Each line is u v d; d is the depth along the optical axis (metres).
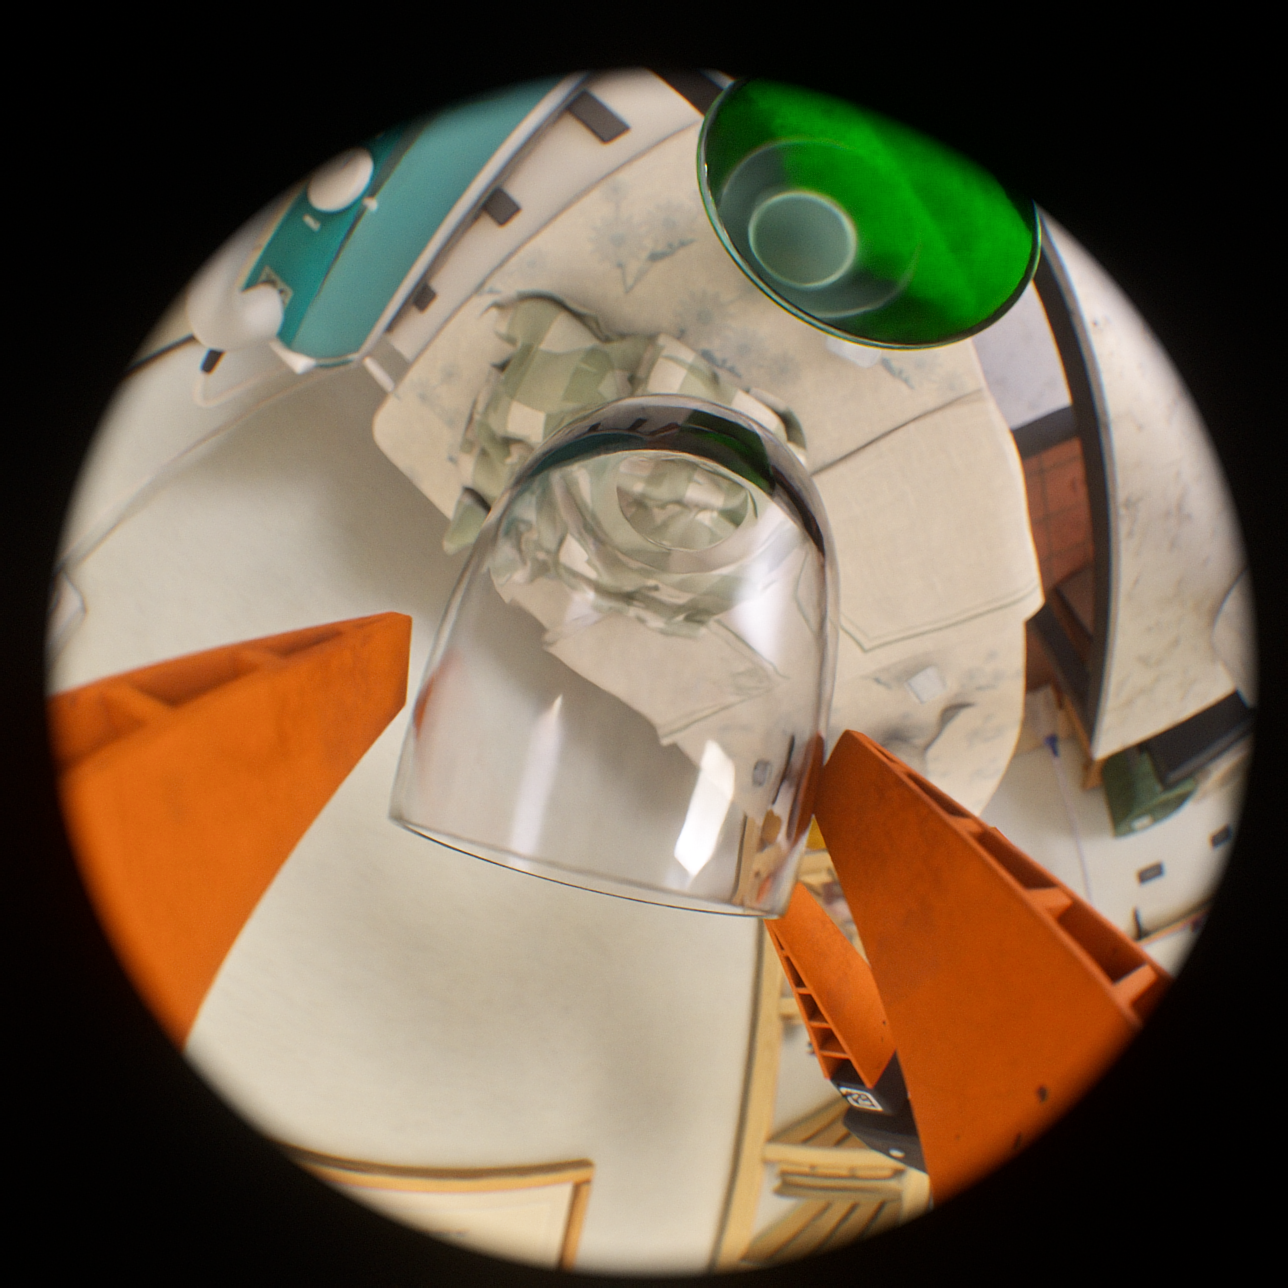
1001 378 0.568
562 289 0.185
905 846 0.050
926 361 0.181
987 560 0.260
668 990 0.621
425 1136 0.250
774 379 0.211
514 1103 0.345
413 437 0.262
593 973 0.520
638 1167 0.407
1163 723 0.328
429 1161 0.233
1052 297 0.134
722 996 0.730
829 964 0.108
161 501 0.238
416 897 0.378
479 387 0.233
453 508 0.306
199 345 0.253
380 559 0.460
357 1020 0.273
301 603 0.366
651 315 0.193
